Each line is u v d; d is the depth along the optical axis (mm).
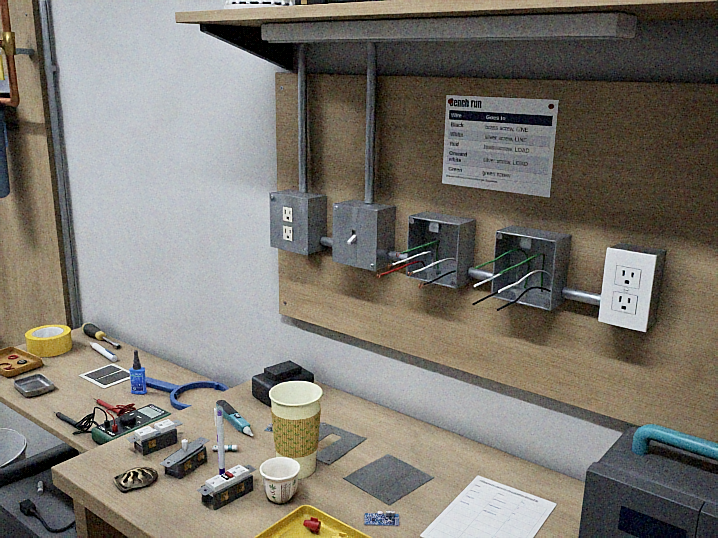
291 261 1511
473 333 1256
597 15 836
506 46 1126
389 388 1437
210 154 1634
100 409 1484
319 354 1546
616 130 1026
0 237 2374
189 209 1726
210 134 1619
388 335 1383
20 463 2044
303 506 1085
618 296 1024
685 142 971
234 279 1675
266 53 1354
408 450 1287
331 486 1173
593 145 1051
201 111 1622
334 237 1339
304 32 1123
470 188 1198
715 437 1029
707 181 964
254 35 1323
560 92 1066
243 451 1275
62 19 1900
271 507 1115
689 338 1023
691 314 1014
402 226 1305
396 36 1017
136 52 1728
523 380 1212
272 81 1462
